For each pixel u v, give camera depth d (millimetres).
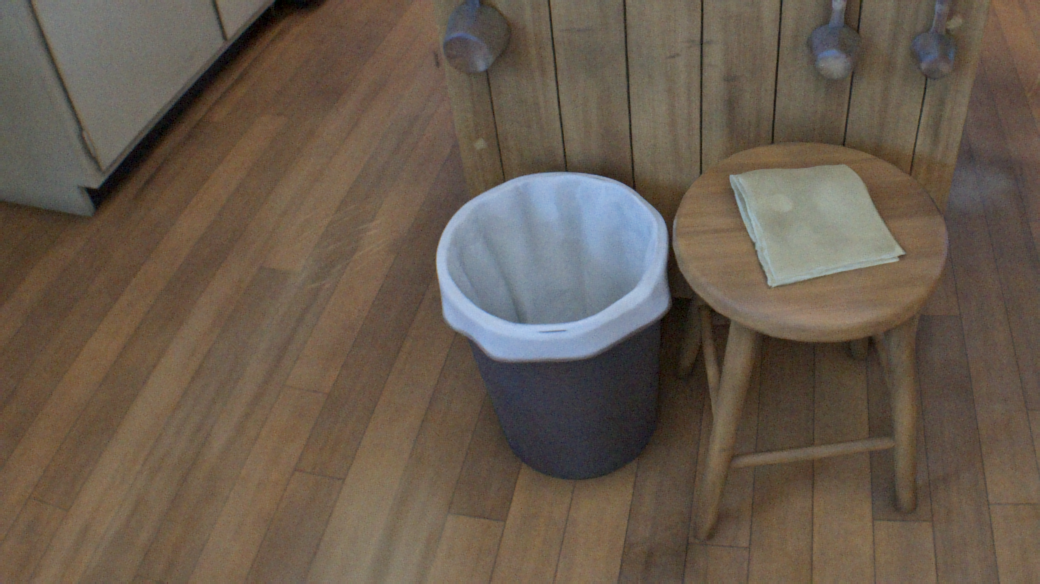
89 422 1105
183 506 1022
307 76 1944
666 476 1160
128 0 1496
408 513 1072
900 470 1079
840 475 1174
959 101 1095
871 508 1130
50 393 1133
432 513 1077
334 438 1158
